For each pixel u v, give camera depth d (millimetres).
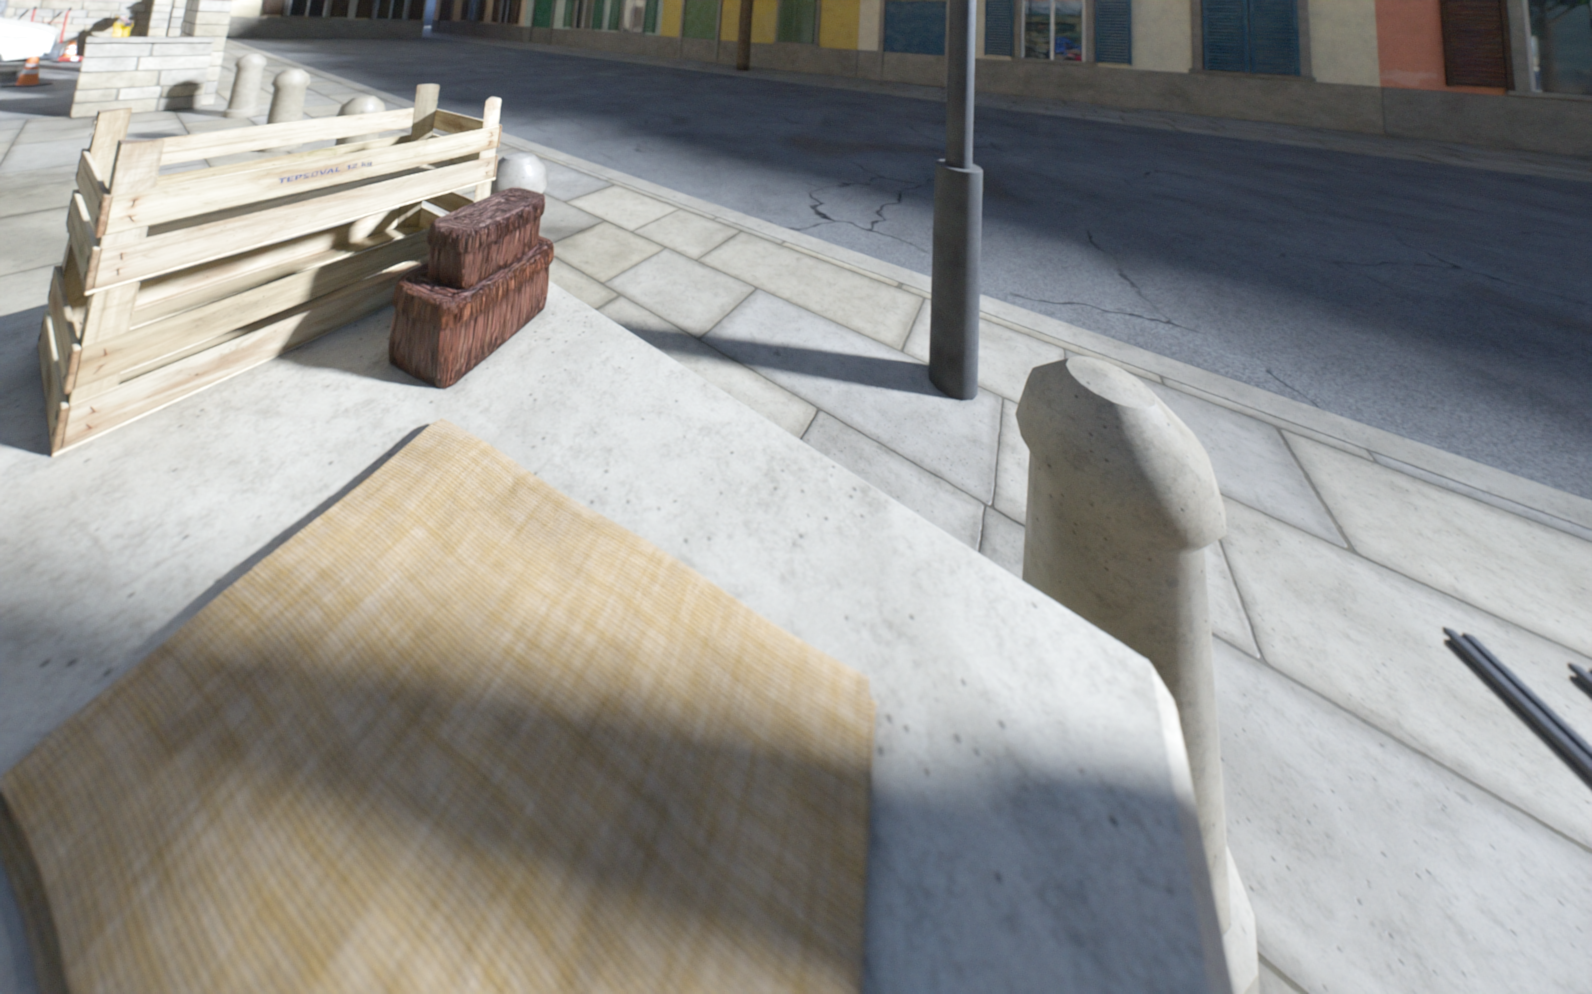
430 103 1068
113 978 225
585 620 366
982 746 319
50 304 625
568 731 308
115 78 4205
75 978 225
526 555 409
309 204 672
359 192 725
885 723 328
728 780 292
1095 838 285
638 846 267
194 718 307
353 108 2471
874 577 416
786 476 505
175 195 562
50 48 5801
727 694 329
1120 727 331
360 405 570
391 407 569
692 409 588
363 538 416
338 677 328
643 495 478
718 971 233
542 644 351
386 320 728
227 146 802
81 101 4055
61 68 6699
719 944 240
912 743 319
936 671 356
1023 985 239
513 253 713
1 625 357
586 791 285
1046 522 649
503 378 623
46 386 559
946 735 324
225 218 696
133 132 3685
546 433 544
